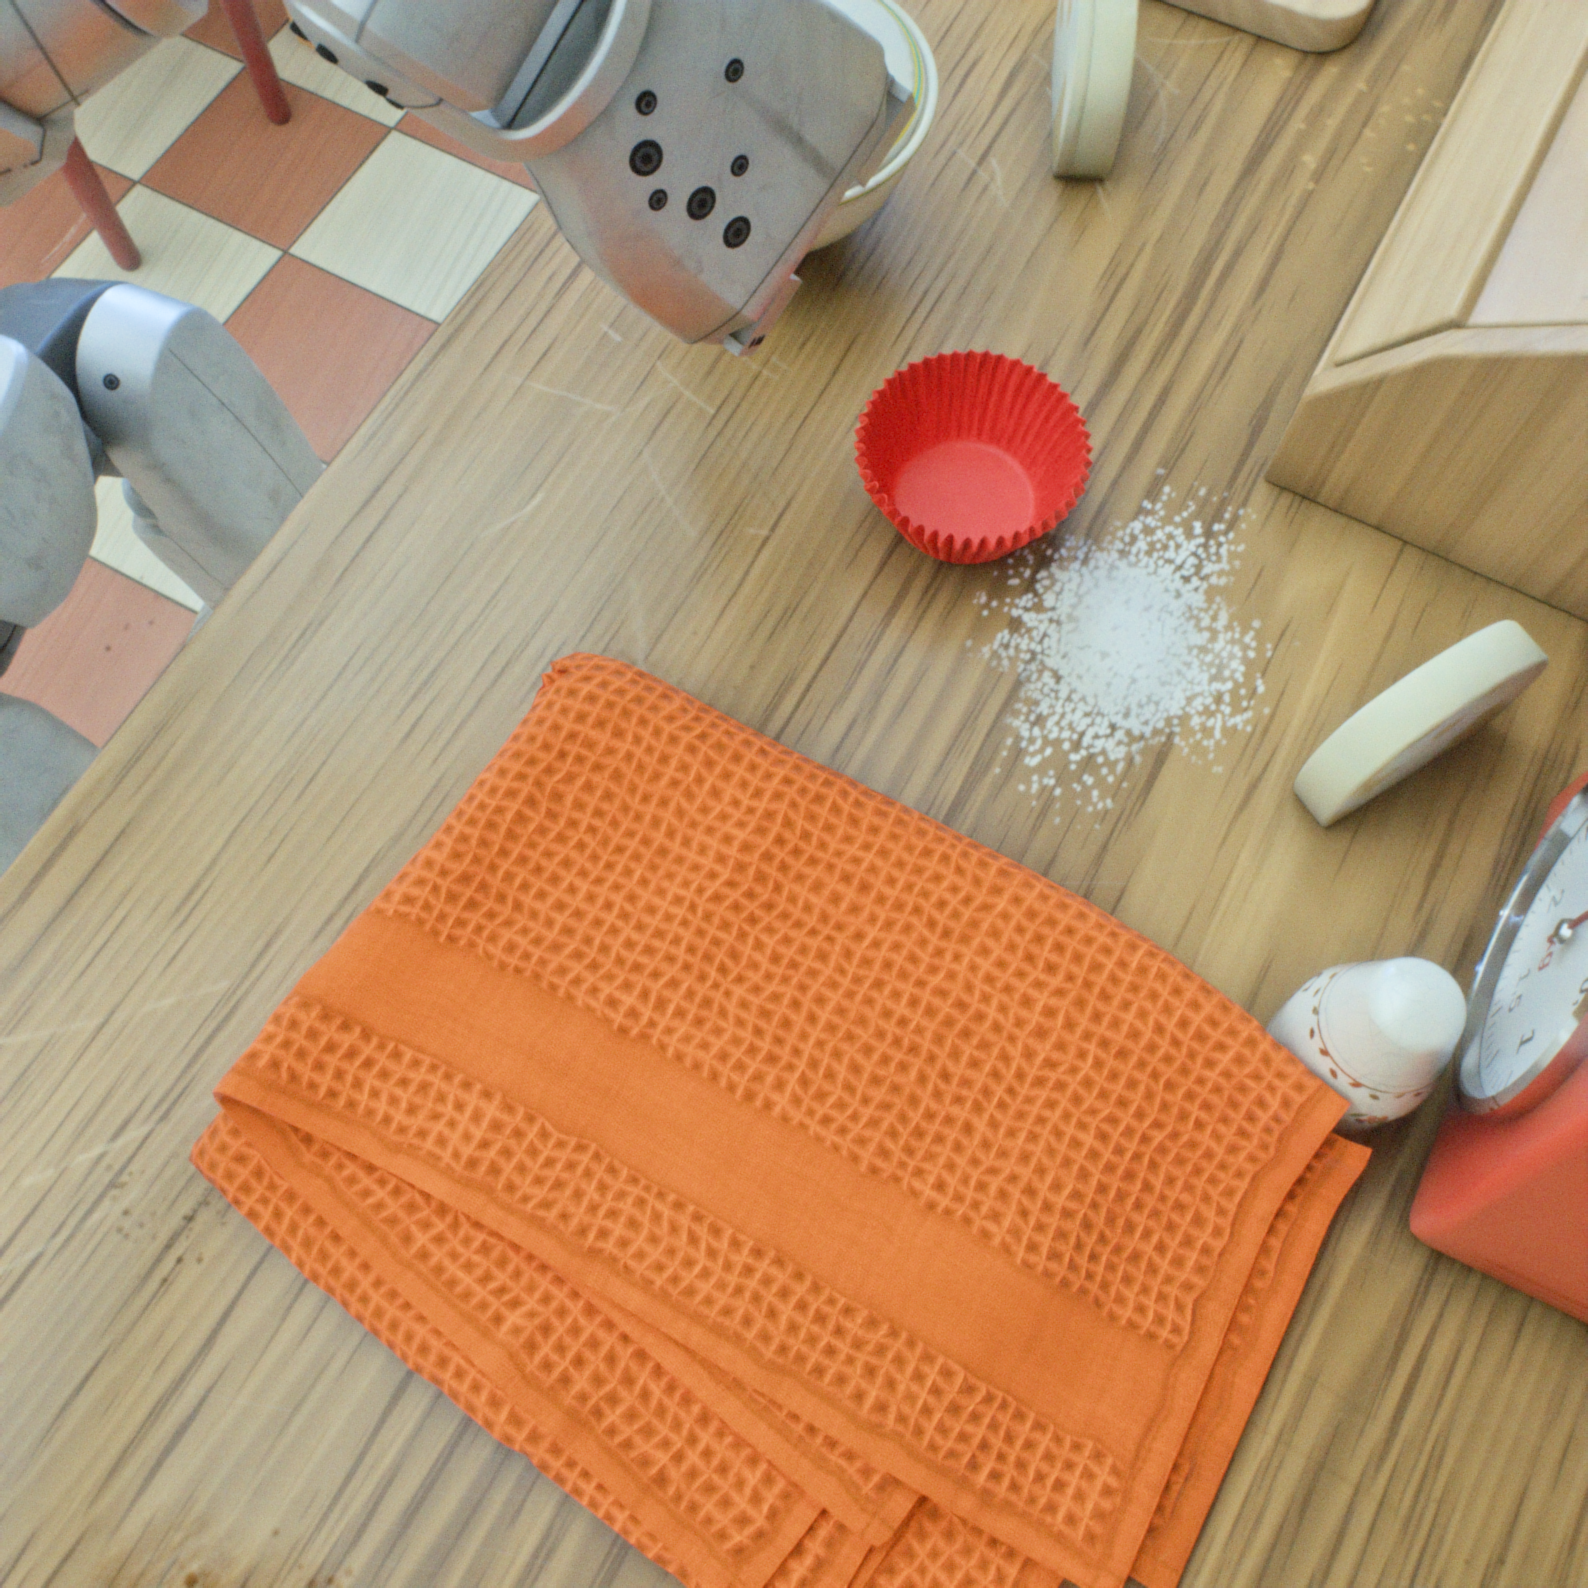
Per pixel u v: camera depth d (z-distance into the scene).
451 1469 0.410
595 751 0.455
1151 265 0.567
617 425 0.539
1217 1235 0.423
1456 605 0.512
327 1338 0.422
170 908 0.470
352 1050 0.426
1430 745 0.456
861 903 0.443
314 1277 0.418
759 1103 0.424
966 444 0.534
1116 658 0.504
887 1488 0.394
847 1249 0.409
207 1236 0.433
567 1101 0.423
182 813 0.482
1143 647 0.505
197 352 0.790
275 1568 0.401
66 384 0.758
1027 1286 0.408
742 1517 0.393
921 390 0.514
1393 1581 0.400
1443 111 0.597
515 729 0.464
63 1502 0.406
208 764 0.489
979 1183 0.417
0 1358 0.420
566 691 0.461
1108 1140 0.422
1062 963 0.432
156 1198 0.436
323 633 0.507
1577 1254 0.384
